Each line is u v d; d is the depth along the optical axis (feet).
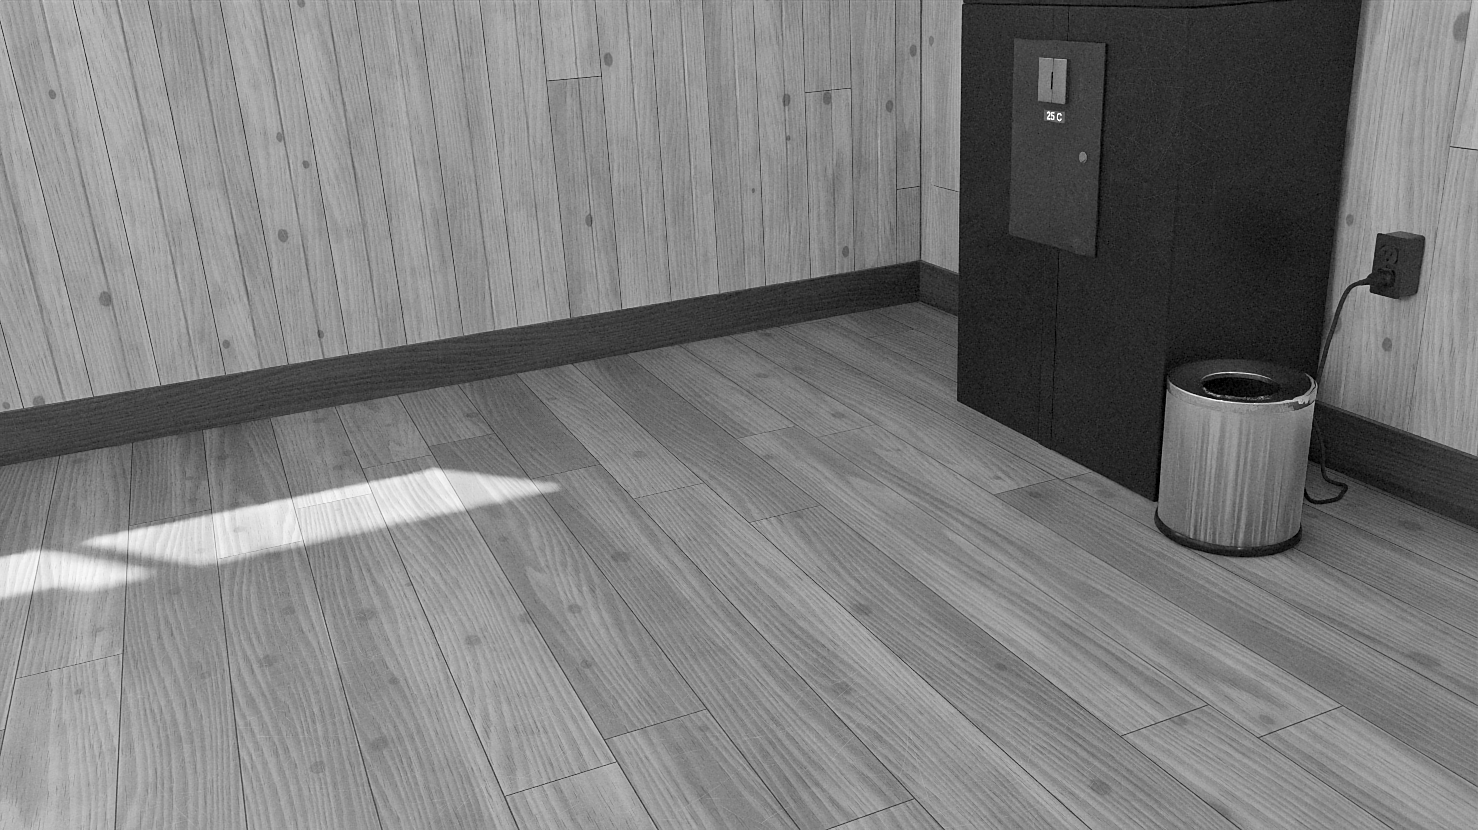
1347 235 7.292
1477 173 6.483
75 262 8.750
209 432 9.352
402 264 9.703
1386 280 6.858
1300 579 6.397
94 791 5.229
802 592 6.539
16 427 8.864
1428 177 6.744
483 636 6.279
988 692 5.579
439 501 7.910
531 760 5.276
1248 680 5.562
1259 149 6.847
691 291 10.810
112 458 8.939
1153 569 6.579
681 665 5.925
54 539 7.664
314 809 5.040
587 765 5.223
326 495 8.096
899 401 9.214
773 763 5.170
